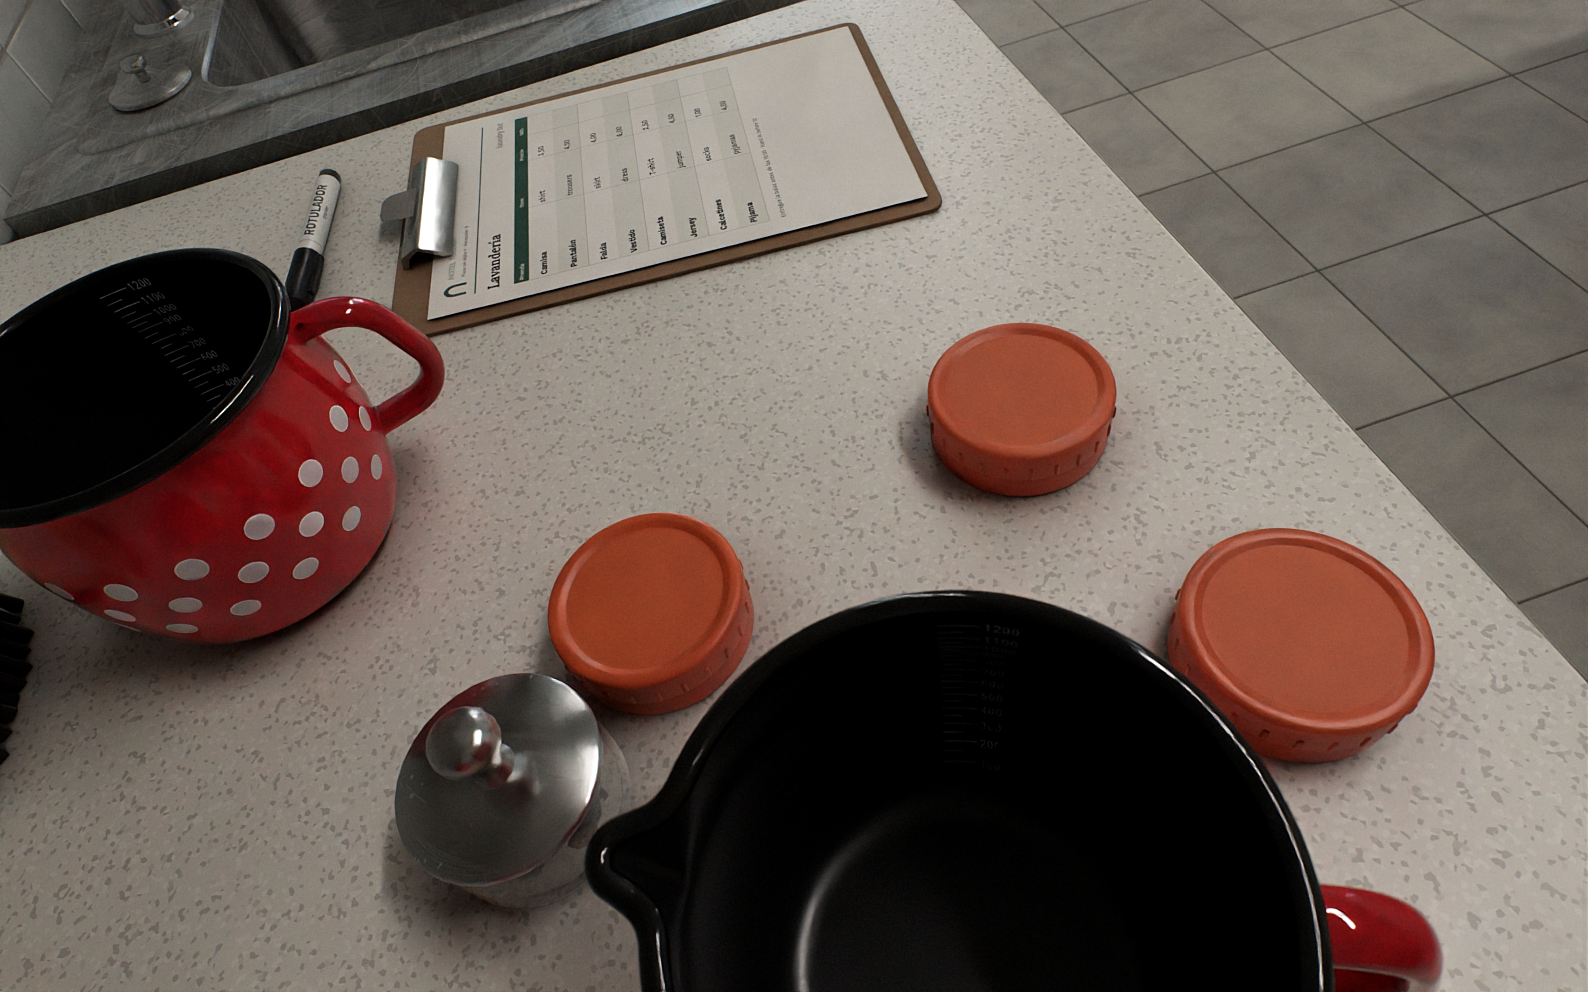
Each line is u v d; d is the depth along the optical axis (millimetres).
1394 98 1892
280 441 355
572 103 645
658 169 581
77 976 336
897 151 553
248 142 693
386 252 580
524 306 522
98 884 356
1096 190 511
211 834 361
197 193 659
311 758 375
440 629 403
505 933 322
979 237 502
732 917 280
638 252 533
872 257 506
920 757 318
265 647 411
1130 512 385
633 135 609
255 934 335
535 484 445
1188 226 1759
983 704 296
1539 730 310
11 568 465
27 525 312
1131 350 437
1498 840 292
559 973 312
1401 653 304
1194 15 2187
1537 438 1372
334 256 586
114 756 390
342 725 382
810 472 423
